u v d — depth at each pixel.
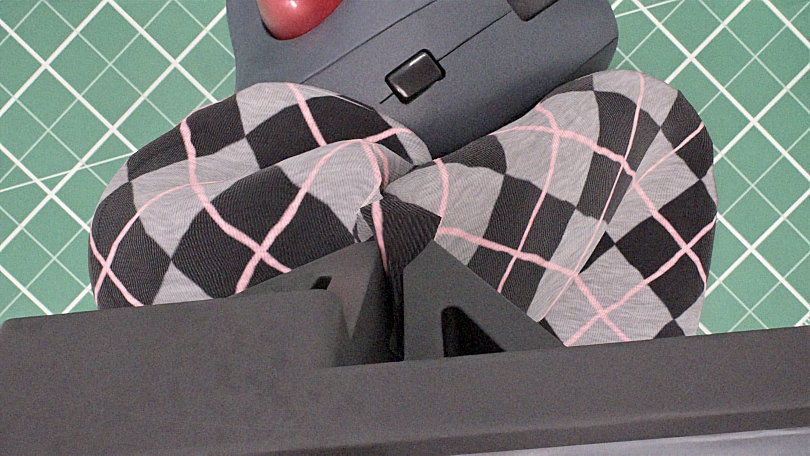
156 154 0.148
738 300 0.194
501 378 0.051
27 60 0.189
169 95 0.190
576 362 0.051
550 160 0.137
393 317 0.113
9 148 0.190
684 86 0.190
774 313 0.195
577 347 0.053
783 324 0.195
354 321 0.070
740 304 0.194
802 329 0.051
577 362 0.051
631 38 0.189
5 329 0.061
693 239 0.189
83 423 0.052
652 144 0.170
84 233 0.192
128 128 0.190
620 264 0.190
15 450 0.051
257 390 0.053
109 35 0.188
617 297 0.189
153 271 0.129
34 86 0.189
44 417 0.053
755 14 0.189
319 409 0.051
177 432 0.051
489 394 0.050
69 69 0.189
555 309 0.190
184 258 0.125
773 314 0.195
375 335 0.085
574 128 0.142
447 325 0.095
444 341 0.096
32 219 0.191
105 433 0.051
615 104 0.152
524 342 0.086
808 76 0.190
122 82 0.189
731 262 0.194
